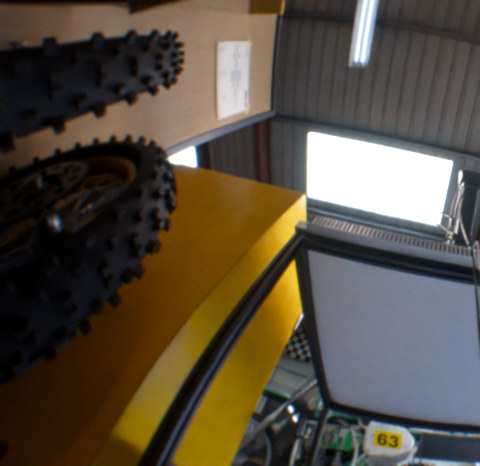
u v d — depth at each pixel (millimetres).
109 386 178
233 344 407
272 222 711
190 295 417
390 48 3215
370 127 3651
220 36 893
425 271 745
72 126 296
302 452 1551
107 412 147
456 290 806
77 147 280
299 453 1492
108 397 165
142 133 613
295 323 940
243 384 571
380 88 3431
